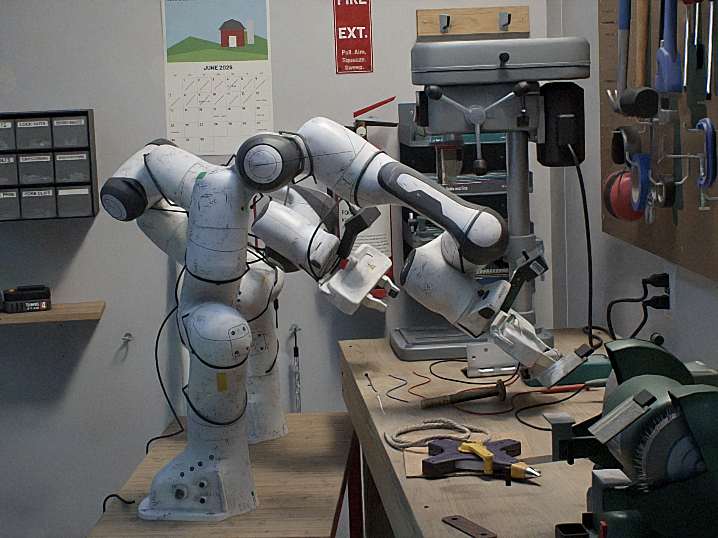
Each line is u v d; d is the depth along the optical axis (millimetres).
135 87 3961
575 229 3828
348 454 3164
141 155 3268
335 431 3360
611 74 3305
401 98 4030
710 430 1720
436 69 3132
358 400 2983
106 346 4045
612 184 3036
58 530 4100
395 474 2335
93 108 3958
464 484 2254
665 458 1740
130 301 4035
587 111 3641
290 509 2791
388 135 4040
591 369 2894
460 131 3177
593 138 3596
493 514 2102
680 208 2854
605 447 2009
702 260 2739
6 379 4032
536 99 3187
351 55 3999
